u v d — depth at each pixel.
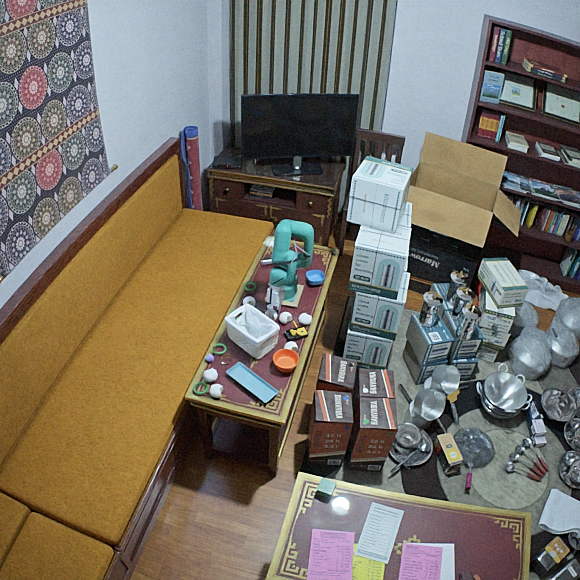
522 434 2.799
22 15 1.602
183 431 2.542
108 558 1.788
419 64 3.358
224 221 3.606
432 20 3.090
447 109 3.534
